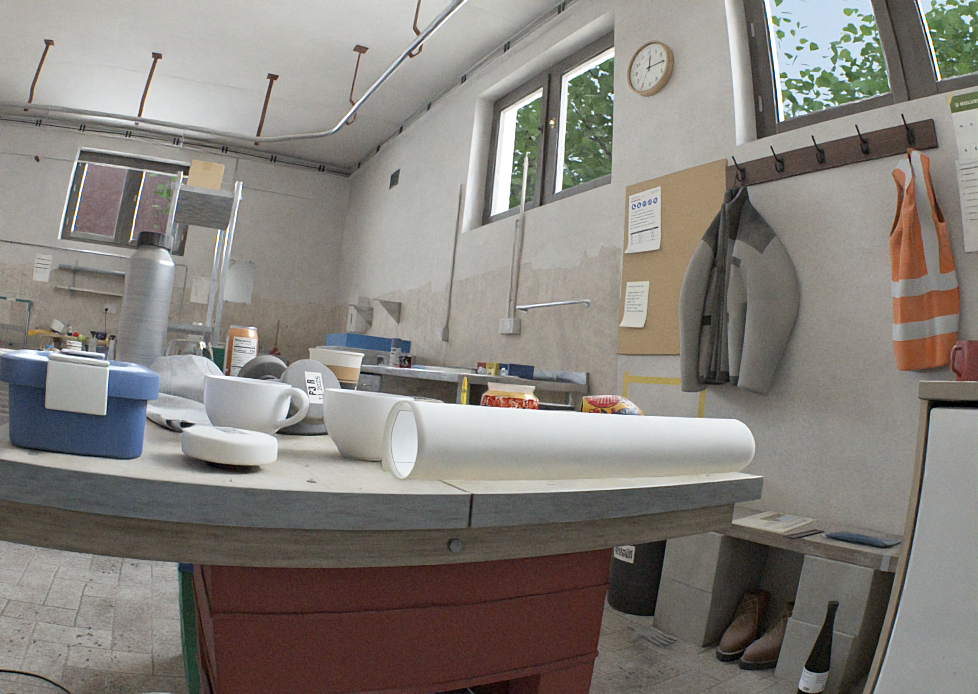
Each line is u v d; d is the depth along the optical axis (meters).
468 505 0.461
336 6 3.622
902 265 1.455
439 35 3.999
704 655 1.634
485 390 3.753
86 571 1.617
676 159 2.538
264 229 6.661
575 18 3.343
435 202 4.801
